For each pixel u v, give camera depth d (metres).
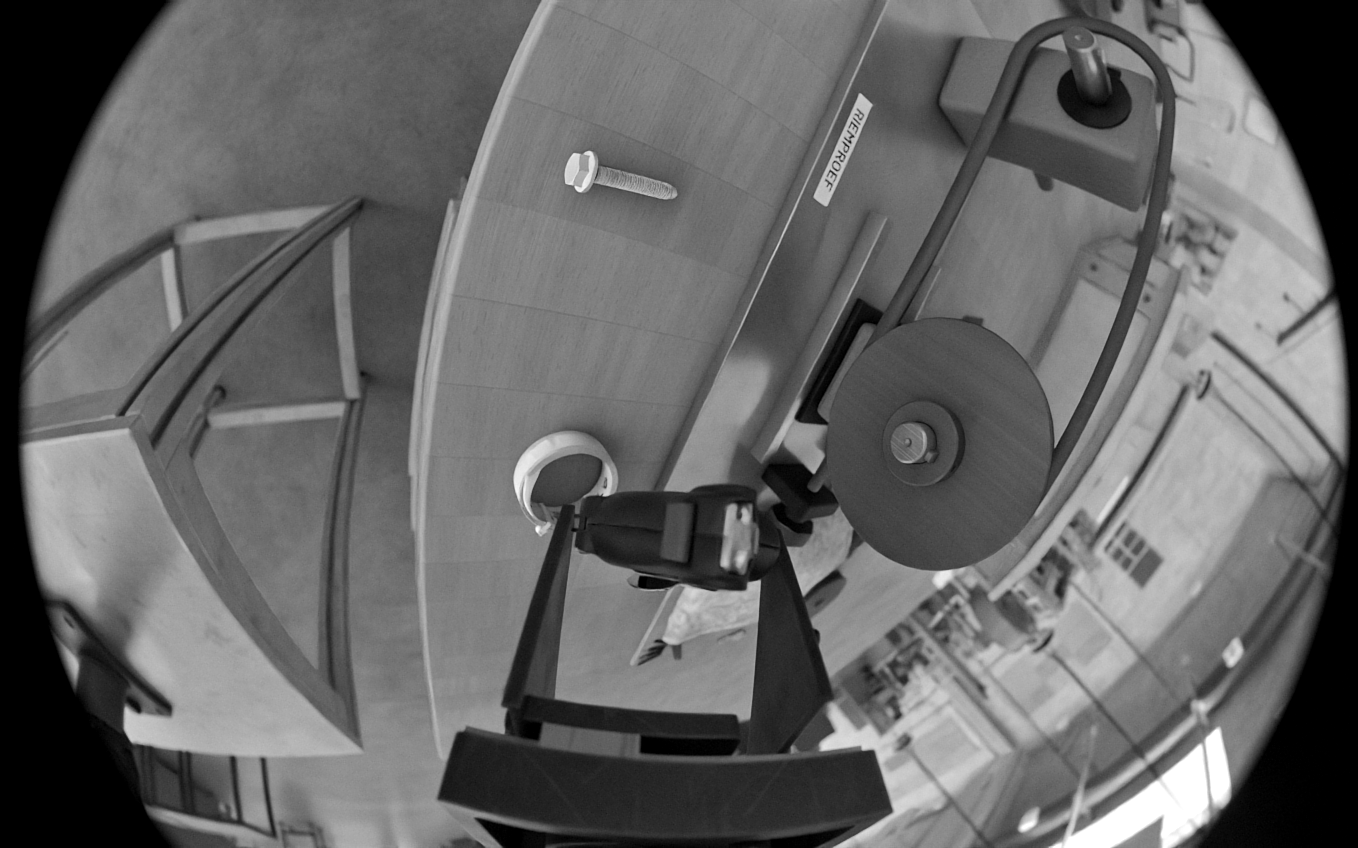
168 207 0.383
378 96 0.577
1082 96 0.119
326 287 0.741
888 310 0.221
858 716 12.801
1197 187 1.629
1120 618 6.919
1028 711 8.432
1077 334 0.530
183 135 0.325
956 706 10.435
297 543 1.003
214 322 0.179
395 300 0.855
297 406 0.723
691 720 0.089
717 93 0.161
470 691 0.337
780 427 0.284
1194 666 3.529
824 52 0.166
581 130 0.147
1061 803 3.871
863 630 1.182
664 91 0.151
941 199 0.257
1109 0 0.170
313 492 0.965
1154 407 6.849
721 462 0.297
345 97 0.537
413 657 1.565
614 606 0.359
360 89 0.545
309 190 0.605
